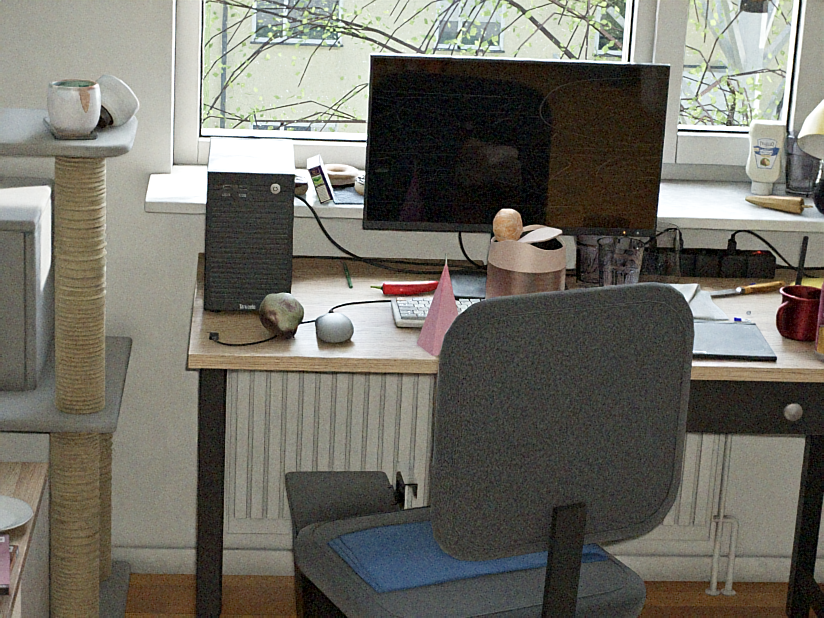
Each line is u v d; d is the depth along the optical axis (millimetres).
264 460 4036
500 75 3582
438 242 4026
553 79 3591
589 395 2883
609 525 2979
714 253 3885
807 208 3931
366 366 3305
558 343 2839
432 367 3314
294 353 3304
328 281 3714
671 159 4080
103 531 4020
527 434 2857
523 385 2831
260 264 3463
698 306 3633
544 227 3411
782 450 4216
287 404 3999
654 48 4012
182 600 4067
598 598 3101
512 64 3578
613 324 2874
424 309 3507
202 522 3398
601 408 2899
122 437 4100
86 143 3397
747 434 4199
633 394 2919
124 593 4010
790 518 4264
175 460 4123
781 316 3479
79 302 3510
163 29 3858
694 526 4149
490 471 2851
